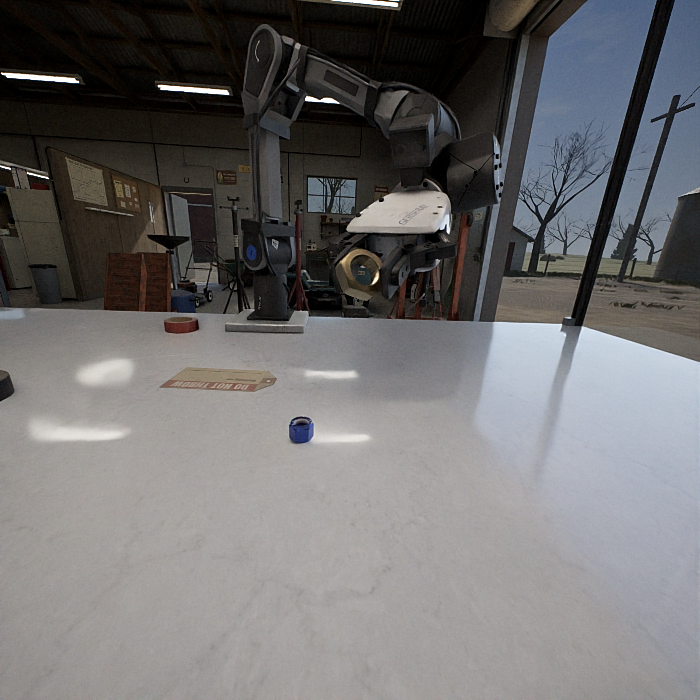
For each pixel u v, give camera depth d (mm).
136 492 198
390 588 149
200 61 5811
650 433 295
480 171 354
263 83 467
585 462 248
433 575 156
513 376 420
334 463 233
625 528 188
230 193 7286
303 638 128
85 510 183
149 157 6972
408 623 135
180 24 5092
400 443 261
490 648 128
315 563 159
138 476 212
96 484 203
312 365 425
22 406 291
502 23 3187
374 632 131
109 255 2305
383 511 192
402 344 541
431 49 5408
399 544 171
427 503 200
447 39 5160
